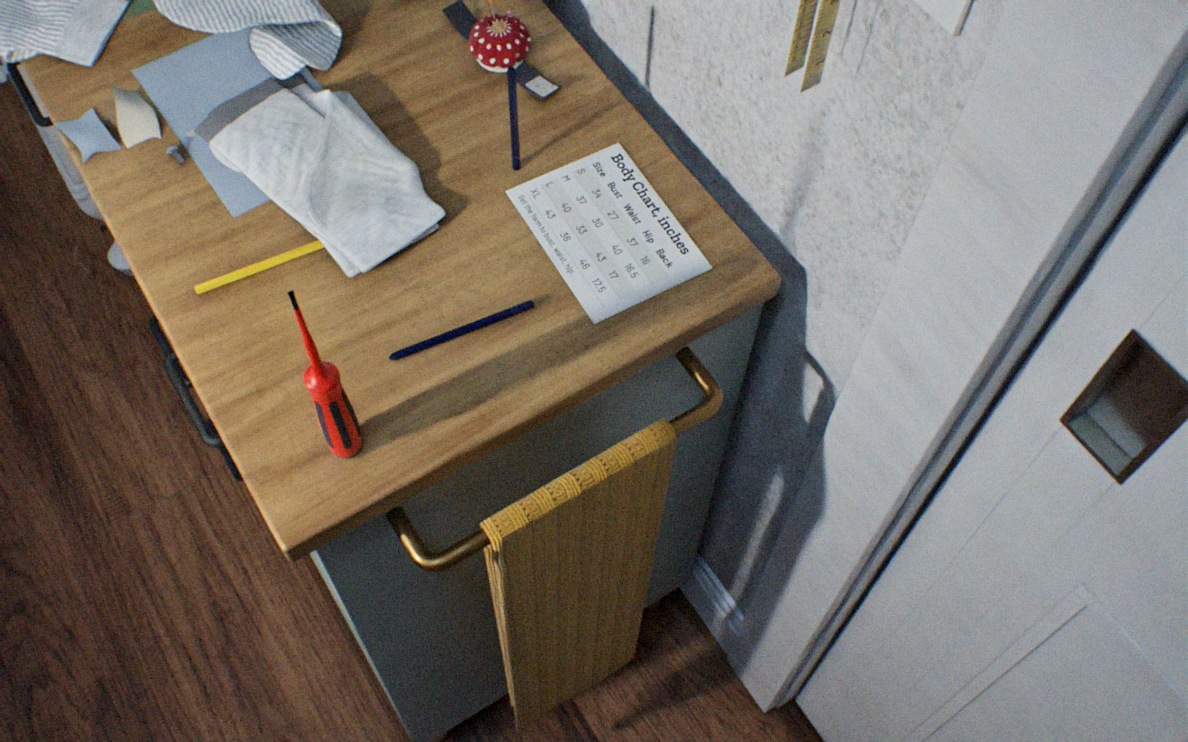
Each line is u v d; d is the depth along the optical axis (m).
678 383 1.019
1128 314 0.690
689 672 1.626
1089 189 0.614
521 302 0.921
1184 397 0.705
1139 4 0.529
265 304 0.917
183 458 1.782
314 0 1.069
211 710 1.591
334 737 1.575
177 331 0.904
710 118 0.972
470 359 0.894
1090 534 0.826
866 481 0.995
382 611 1.040
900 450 0.918
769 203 0.953
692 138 1.018
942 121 0.717
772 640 1.418
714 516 1.448
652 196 0.975
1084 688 0.930
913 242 0.770
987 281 0.721
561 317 0.915
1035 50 0.597
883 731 1.360
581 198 0.973
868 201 0.827
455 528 0.988
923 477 0.946
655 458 0.932
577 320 0.914
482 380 0.885
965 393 0.811
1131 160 0.601
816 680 1.480
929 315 0.794
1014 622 0.977
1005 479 0.887
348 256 0.927
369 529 0.894
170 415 1.819
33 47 1.038
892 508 0.984
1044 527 0.872
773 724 1.591
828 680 1.441
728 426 1.183
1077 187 0.617
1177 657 0.806
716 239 0.955
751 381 1.154
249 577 1.688
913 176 0.768
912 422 0.881
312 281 0.929
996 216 0.685
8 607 1.661
